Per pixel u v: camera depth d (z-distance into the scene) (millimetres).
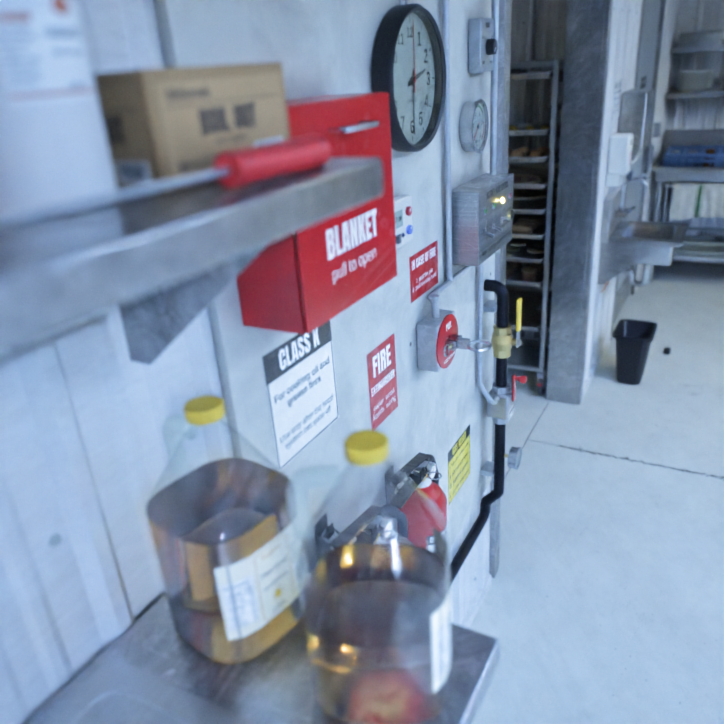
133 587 844
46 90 400
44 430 690
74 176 424
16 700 710
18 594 696
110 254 348
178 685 735
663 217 5653
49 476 710
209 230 412
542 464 3114
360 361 1233
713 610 2247
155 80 464
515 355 4262
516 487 2962
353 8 1040
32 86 395
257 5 843
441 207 1469
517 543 2623
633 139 3435
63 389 691
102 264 345
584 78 2963
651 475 2975
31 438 684
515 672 2076
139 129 475
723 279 5331
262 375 967
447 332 1460
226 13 796
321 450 1152
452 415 1736
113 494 793
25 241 367
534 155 3282
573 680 2035
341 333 1155
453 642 763
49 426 690
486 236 1539
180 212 415
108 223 398
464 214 1488
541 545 2602
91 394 743
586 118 3023
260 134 573
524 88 3804
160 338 720
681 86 5102
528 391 3796
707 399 3569
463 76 1473
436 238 1470
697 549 2522
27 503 691
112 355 757
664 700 1952
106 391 761
